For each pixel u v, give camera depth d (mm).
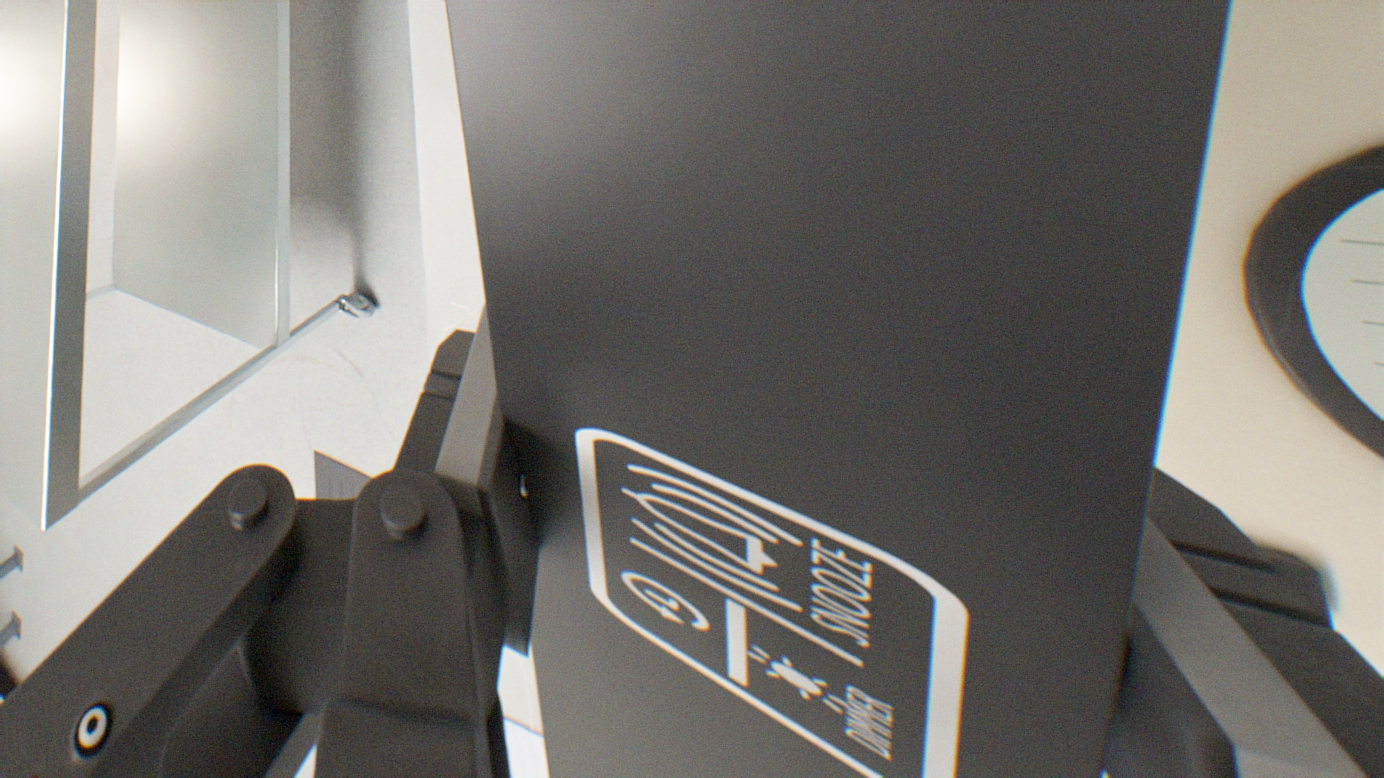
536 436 71
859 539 51
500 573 66
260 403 1468
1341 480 141
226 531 66
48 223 710
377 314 1293
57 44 734
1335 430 142
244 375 972
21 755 50
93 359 1897
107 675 55
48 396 677
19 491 695
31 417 694
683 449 59
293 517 66
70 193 716
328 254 1386
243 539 65
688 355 56
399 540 61
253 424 1475
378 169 1325
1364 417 138
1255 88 153
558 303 64
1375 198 139
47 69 743
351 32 1403
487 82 62
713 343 54
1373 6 144
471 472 67
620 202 56
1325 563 141
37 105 750
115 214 1379
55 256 695
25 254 735
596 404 64
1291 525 144
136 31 1394
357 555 60
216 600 59
